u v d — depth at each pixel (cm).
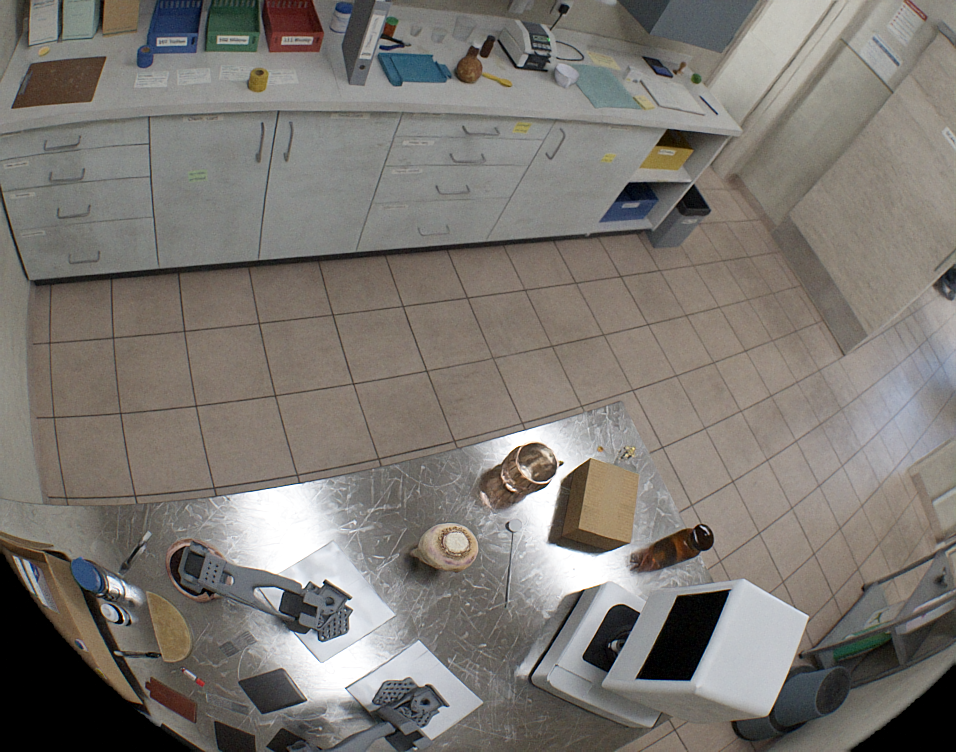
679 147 290.3
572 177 245.6
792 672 159.3
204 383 176.4
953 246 273.6
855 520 254.1
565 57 234.5
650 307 294.9
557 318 264.4
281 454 174.0
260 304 206.1
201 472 156.4
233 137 154.5
